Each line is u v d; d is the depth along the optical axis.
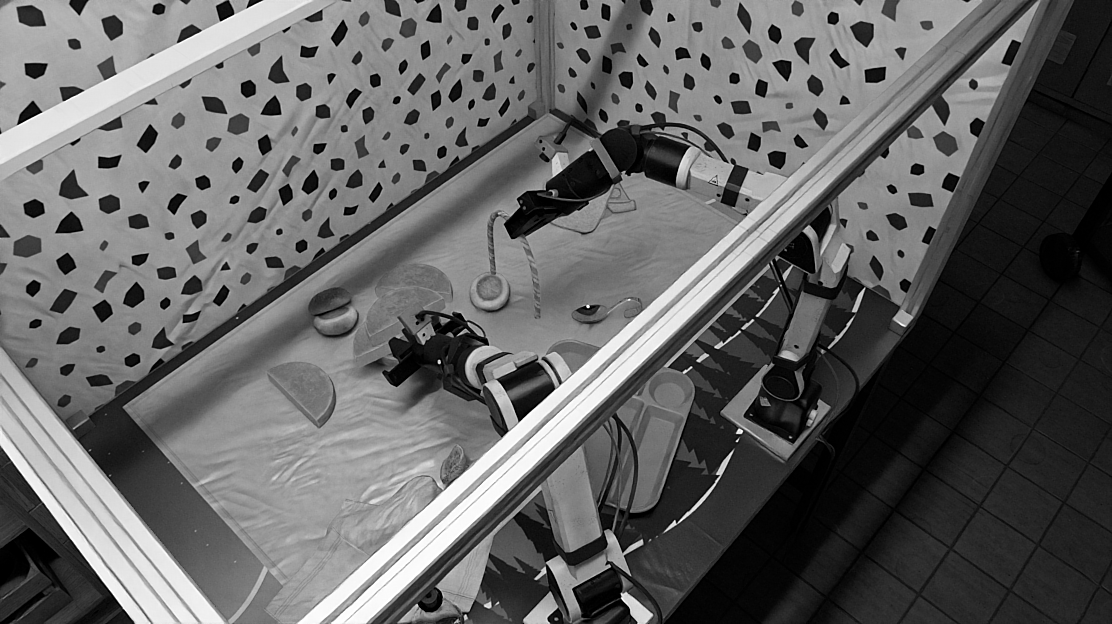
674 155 1.123
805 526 2.137
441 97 1.661
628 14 1.594
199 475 1.355
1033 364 2.490
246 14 0.819
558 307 1.559
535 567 1.255
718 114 1.585
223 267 1.477
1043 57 1.107
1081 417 2.375
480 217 1.704
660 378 1.445
